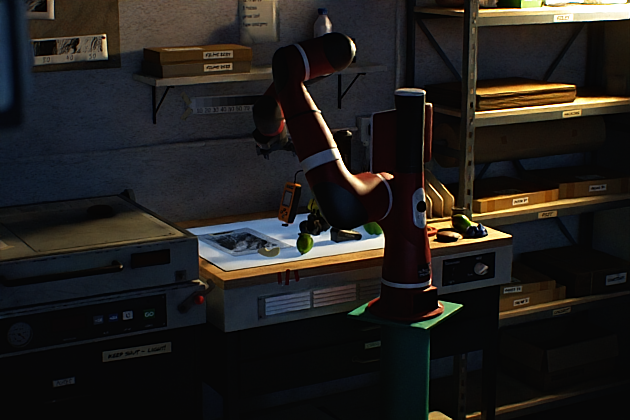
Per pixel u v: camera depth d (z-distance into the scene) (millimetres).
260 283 3349
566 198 4377
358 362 3599
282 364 3468
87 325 3140
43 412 3155
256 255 3541
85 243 3168
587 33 4695
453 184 4404
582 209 4340
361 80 4236
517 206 4232
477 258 3708
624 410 4678
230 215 4095
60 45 3667
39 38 3632
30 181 3727
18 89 894
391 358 3252
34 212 3521
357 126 4251
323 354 3531
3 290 3012
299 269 3402
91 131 3790
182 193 3989
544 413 4644
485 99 4050
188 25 3874
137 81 3829
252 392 3452
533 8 4128
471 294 3758
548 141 4436
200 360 3353
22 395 3117
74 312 3115
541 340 4800
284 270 3384
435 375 4684
